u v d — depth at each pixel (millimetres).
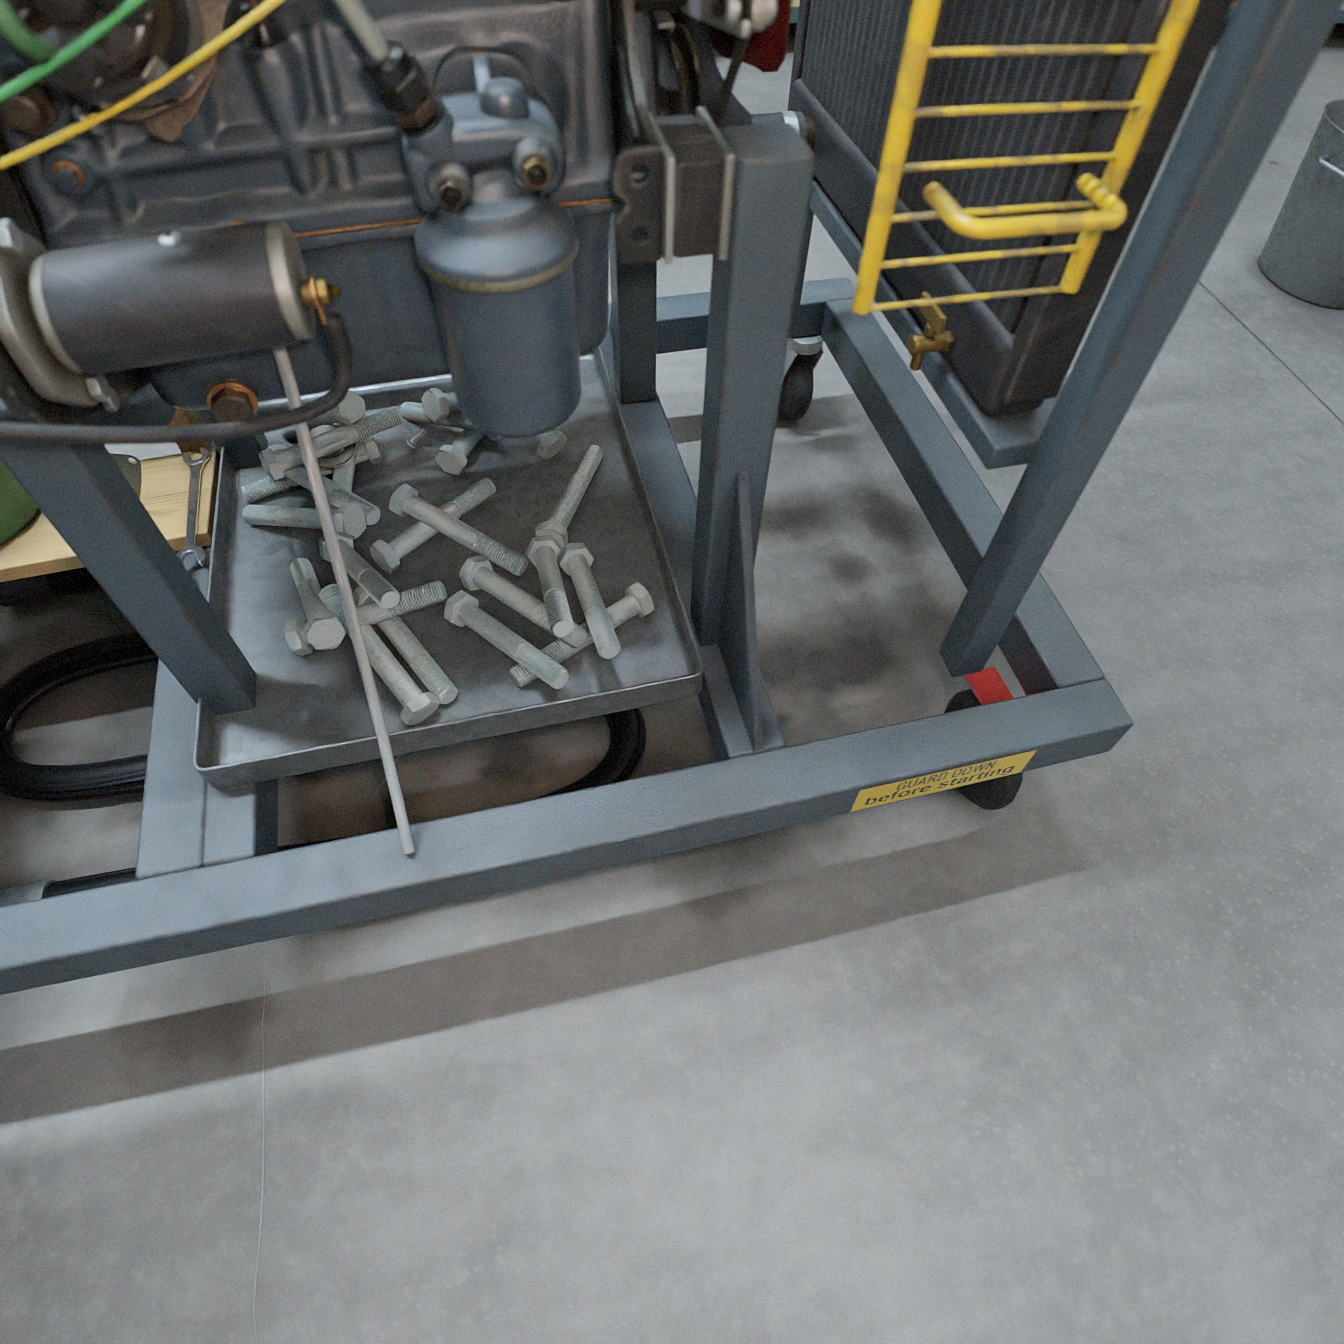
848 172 667
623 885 823
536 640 728
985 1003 768
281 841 837
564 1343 615
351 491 824
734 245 436
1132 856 854
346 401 772
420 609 743
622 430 854
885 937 801
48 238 435
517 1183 676
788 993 769
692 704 943
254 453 831
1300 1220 668
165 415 576
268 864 613
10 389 386
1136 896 829
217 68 405
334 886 606
